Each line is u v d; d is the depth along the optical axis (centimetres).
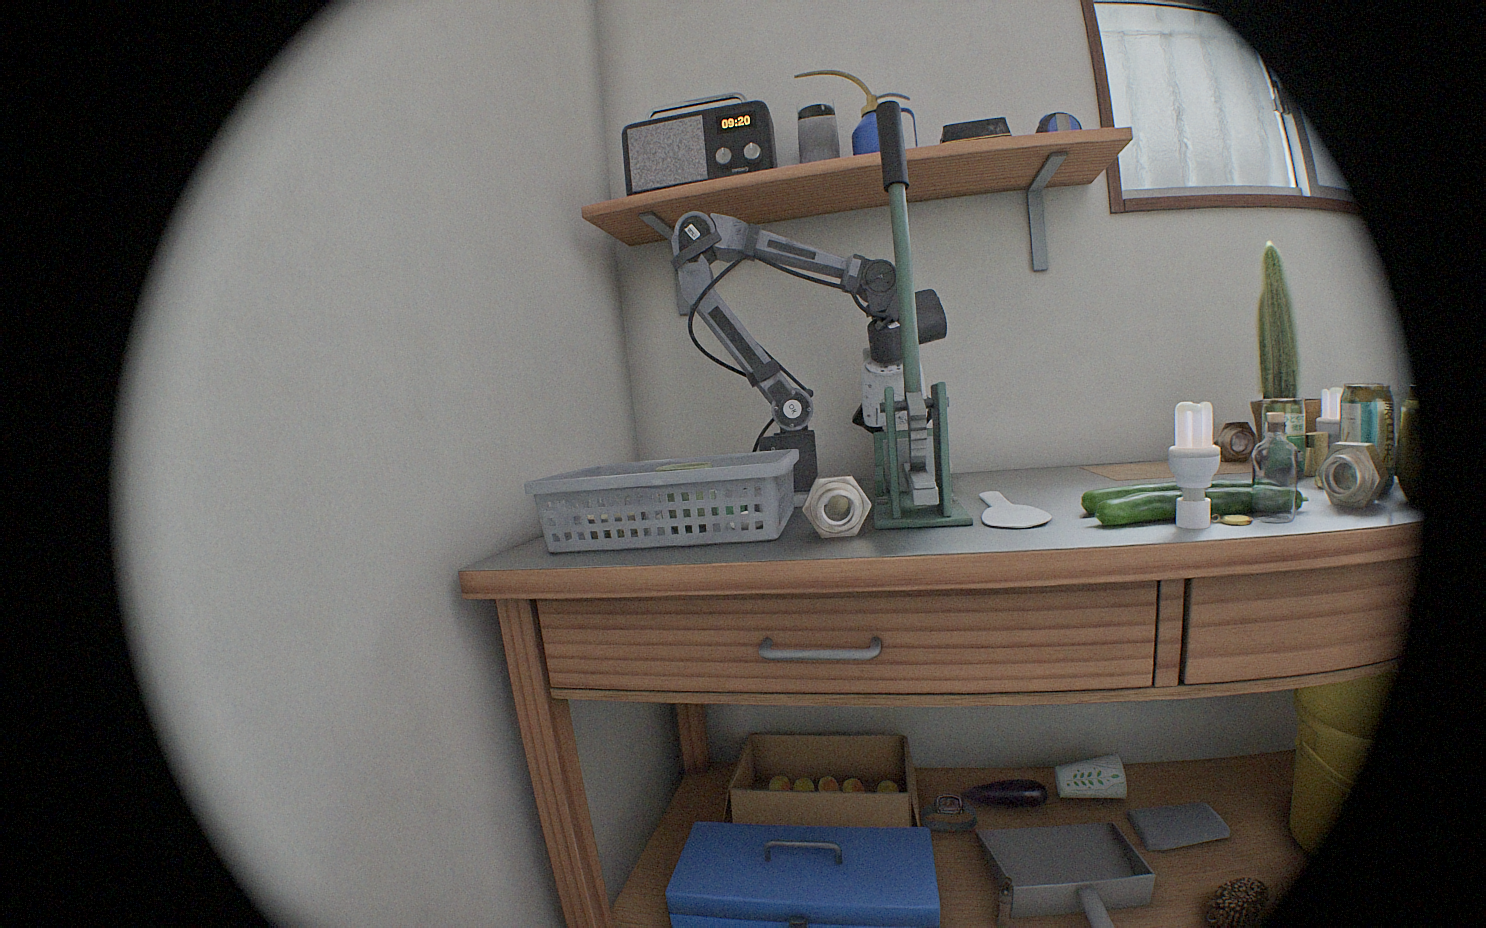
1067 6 85.9
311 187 45.6
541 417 81.8
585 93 97.6
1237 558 44.9
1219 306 89.1
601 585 57.3
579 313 93.9
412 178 58.0
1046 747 106.8
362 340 51.9
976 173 84.5
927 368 100.8
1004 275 95.8
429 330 60.9
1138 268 91.0
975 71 91.1
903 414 89.8
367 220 52.2
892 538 57.3
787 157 99.8
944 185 89.2
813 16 94.7
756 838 81.3
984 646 54.0
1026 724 106.9
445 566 61.7
